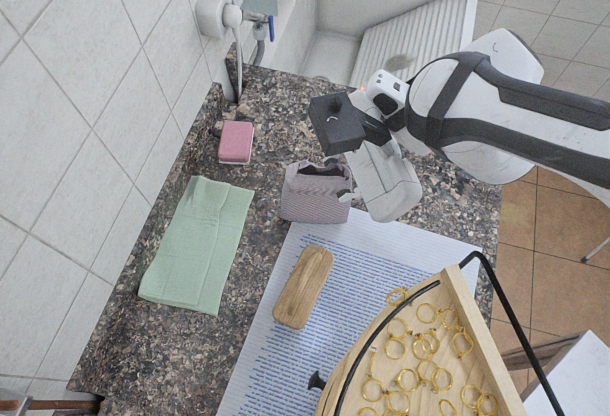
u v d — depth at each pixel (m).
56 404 0.562
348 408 0.376
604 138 0.312
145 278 0.750
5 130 0.415
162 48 0.660
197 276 0.767
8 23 0.391
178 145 0.802
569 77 1.502
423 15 1.309
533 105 0.348
